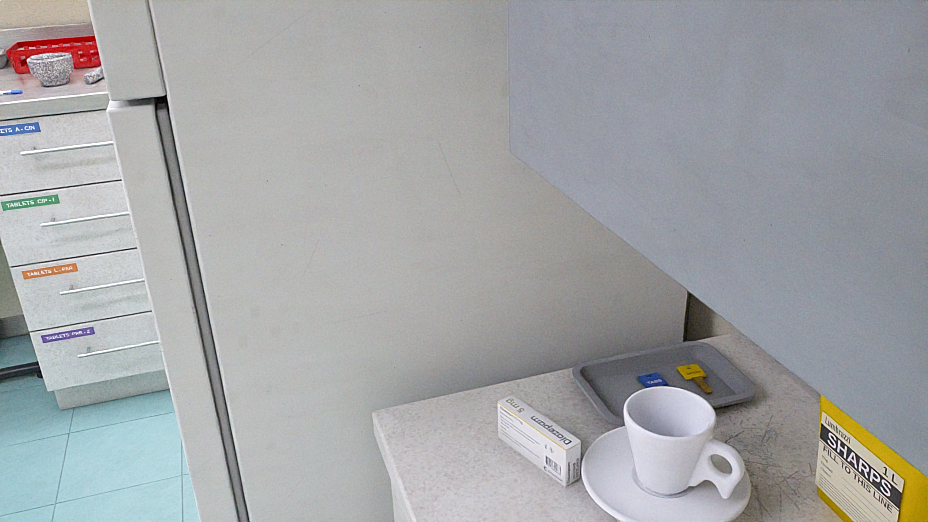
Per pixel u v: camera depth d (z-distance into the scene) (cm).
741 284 37.7
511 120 63.3
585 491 68.5
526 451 72.4
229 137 70.9
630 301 92.0
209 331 78.4
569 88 52.2
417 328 84.6
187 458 82.5
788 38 32.0
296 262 77.5
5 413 231.6
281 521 89.0
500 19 74.2
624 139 46.3
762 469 70.2
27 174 198.4
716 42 36.5
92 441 218.2
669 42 40.2
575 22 49.8
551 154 56.8
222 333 78.0
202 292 76.7
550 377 84.3
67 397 231.0
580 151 52.2
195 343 77.8
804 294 33.6
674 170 41.7
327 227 77.0
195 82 68.2
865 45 28.3
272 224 75.2
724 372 82.3
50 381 221.0
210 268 75.1
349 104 73.0
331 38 70.2
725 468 67.6
